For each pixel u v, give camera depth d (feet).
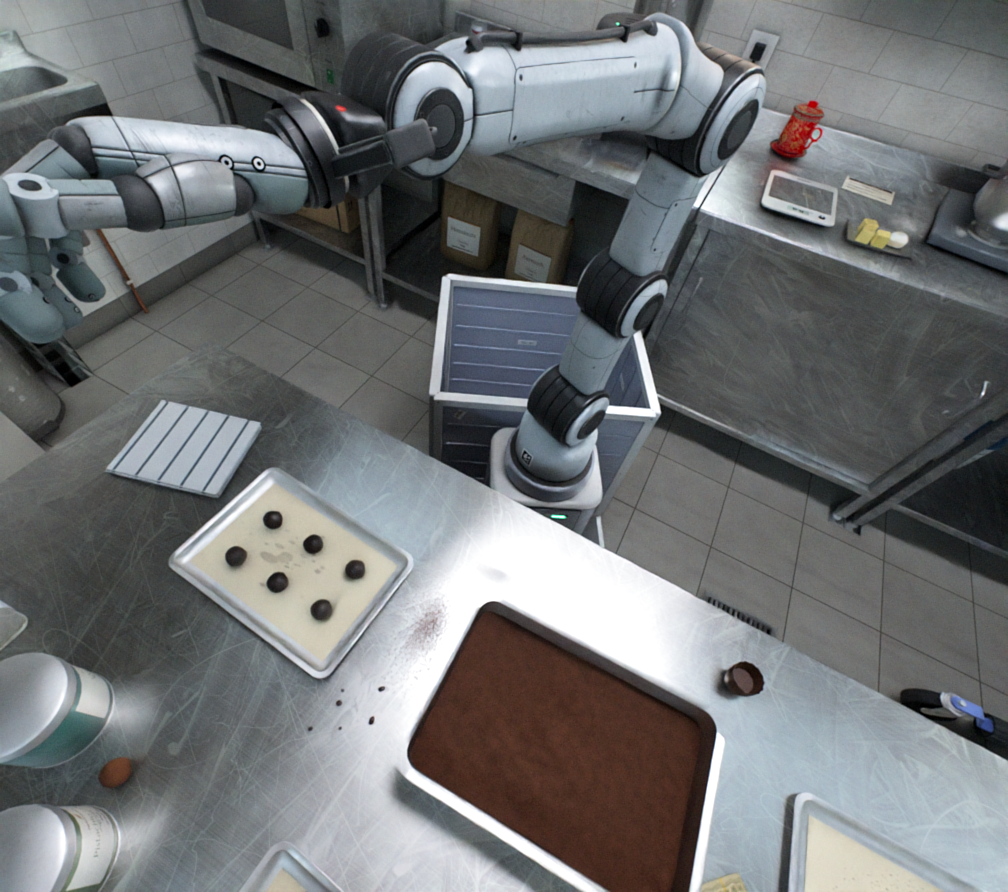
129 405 2.571
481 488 2.516
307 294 7.678
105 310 6.652
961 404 4.756
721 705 2.041
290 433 2.581
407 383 6.843
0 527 2.140
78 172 0.843
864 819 1.870
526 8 5.970
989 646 5.553
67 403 6.052
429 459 2.583
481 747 1.773
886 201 4.926
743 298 4.958
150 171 0.863
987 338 4.302
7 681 1.571
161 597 2.044
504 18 6.145
